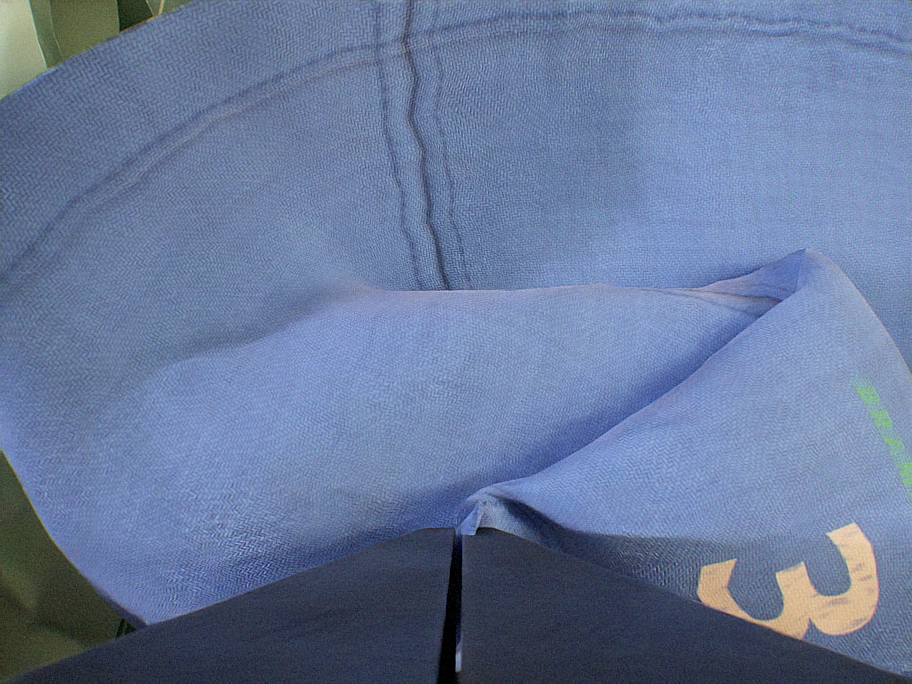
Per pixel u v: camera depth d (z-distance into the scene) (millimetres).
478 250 130
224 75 92
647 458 97
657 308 115
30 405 95
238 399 103
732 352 106
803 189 130
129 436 100
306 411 101
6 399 94
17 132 80
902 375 109
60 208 88
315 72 102
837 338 105
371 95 111
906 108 128
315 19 95
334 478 103
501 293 111
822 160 130
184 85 89
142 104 87
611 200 129
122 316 99
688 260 131
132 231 96
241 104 98
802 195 130
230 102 96
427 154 123
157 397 102
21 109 79
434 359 103
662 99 125
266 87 99
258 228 114
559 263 131
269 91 99
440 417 105
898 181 130
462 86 116
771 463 97
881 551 101
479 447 109
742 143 129
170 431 101
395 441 104
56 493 99
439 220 129
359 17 99
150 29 81
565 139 126
